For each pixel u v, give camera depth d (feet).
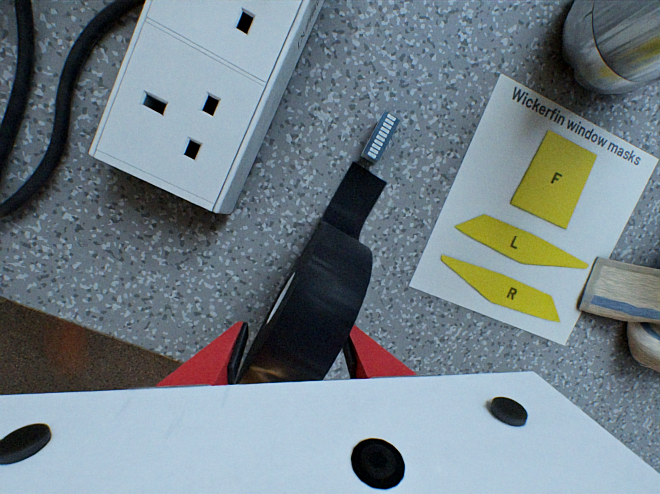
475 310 0.643
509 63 0.568
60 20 0.477
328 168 0.562
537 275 0.646
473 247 0.619
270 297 0.589
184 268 0.561
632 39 0.449
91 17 0.482
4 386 3.423
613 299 0.635
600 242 0.651
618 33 0.458
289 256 0.580
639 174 0.635
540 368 0.687
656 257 0.674
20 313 3.316
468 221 0.606
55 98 0.494
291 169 0.554
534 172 0.606
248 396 0.183
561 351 0.686
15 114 0.477
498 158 0.594
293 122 0.542
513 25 0.558
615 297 0.634
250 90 0.436
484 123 0.580
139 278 0.555
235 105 0.437
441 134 0.575
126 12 0.472
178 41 0.416
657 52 0.442
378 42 0.536
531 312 0.657
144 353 3.543
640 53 0.456
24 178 0.508
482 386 0.203
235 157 0.452
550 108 0.590
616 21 0.454
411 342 0.639
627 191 0.638
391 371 0.298
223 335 0.366
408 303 0.624
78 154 0.511
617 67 0.493
